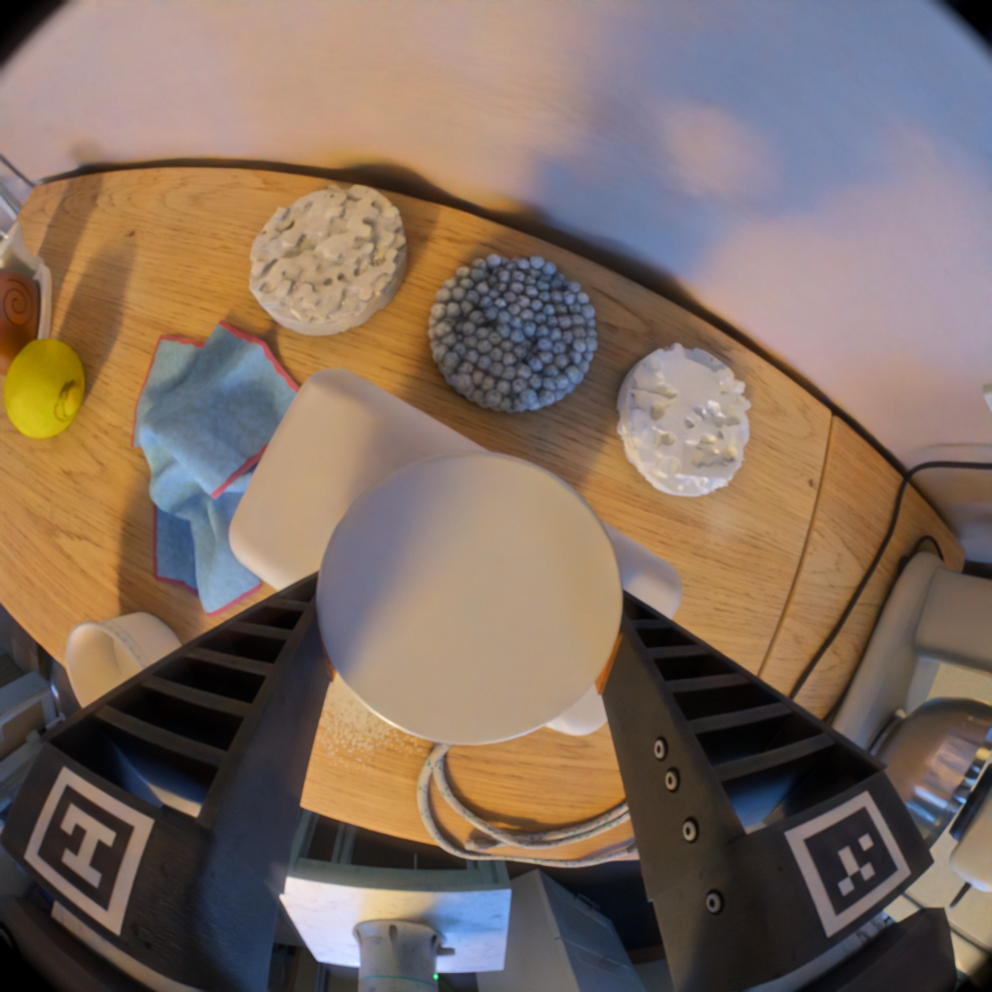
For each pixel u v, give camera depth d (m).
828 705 0.321
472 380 0.239
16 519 0.196
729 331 0.307
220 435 0.208
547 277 0.242
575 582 0.075
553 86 0.138
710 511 0.285
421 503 0.070
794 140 0.109
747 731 0.054
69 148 0.134
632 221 0.229
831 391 0.305
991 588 0.214
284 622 0.074
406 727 0.071
